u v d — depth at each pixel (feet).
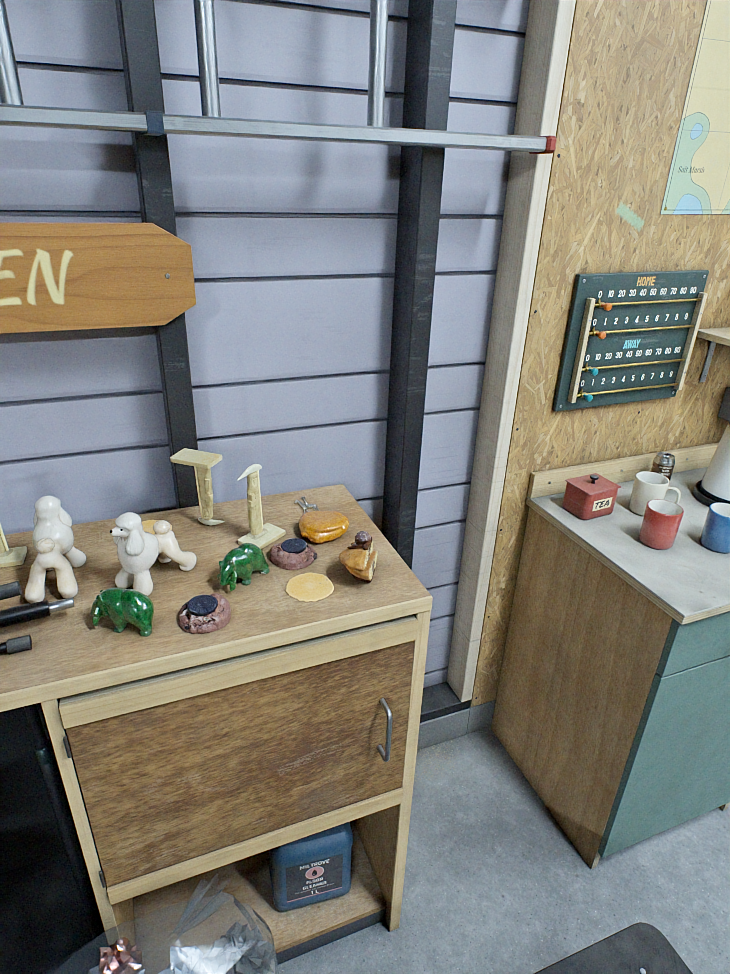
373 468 5.103
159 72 3.167
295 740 3.529
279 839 3.826
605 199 4.446
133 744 3.104
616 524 5.018
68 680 2.804
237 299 4.116
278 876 4.576
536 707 5.827
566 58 3.906
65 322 3.447
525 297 4.552
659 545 4.659
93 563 3.632
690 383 5.584
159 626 3.152
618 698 4.746
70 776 3.056
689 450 5.877
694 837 5.680
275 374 4.439
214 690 3.117
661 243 4.797
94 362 3.956
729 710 4.916
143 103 3.197
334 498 4.443
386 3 3.223
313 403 4.648
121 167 3.558
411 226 4.096
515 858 5.455
